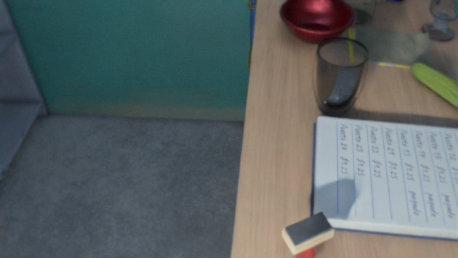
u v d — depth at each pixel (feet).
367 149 2.187
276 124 2.437
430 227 1.845
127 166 5.994
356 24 3.183
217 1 5.219
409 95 2.594
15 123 6.190
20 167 6.008
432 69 2.587
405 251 1.847
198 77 6.067
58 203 5.552
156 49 5.790
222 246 5.075
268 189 2.113
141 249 5.061
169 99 6.401
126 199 5.589
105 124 6.609
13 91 6.431
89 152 6.196
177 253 5.018
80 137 6.418
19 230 5.253
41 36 5.779
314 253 1.785
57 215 5.417
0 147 5.844
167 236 5.185
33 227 5.286
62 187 5.742
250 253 1.866
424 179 2.038
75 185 5.765
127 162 6.047
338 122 2.333
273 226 1.962
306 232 1.658
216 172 5.888
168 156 6.114
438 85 2.524
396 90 2.630
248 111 2.519
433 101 2.551
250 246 1.891
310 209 2.009
